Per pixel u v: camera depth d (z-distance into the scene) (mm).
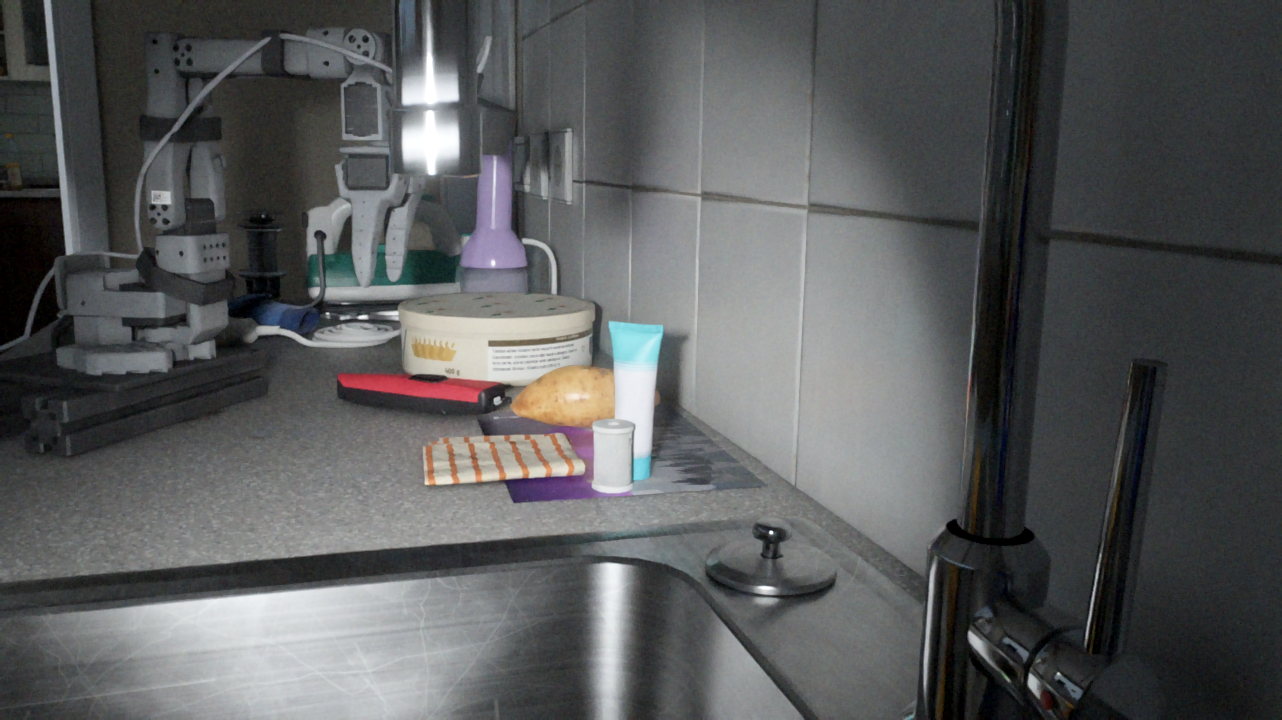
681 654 543
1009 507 360
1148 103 390
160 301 811
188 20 2520
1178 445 382
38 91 5715
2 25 5593
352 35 722
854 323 615
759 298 749
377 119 729
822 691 425
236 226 2636
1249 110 348
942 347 527
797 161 680
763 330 745
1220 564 366
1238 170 353
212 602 510
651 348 687
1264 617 350
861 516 616
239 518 621
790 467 710
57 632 492
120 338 826
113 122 2515
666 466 736
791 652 458
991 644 347
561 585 560
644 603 561
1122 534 305
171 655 507
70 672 495
